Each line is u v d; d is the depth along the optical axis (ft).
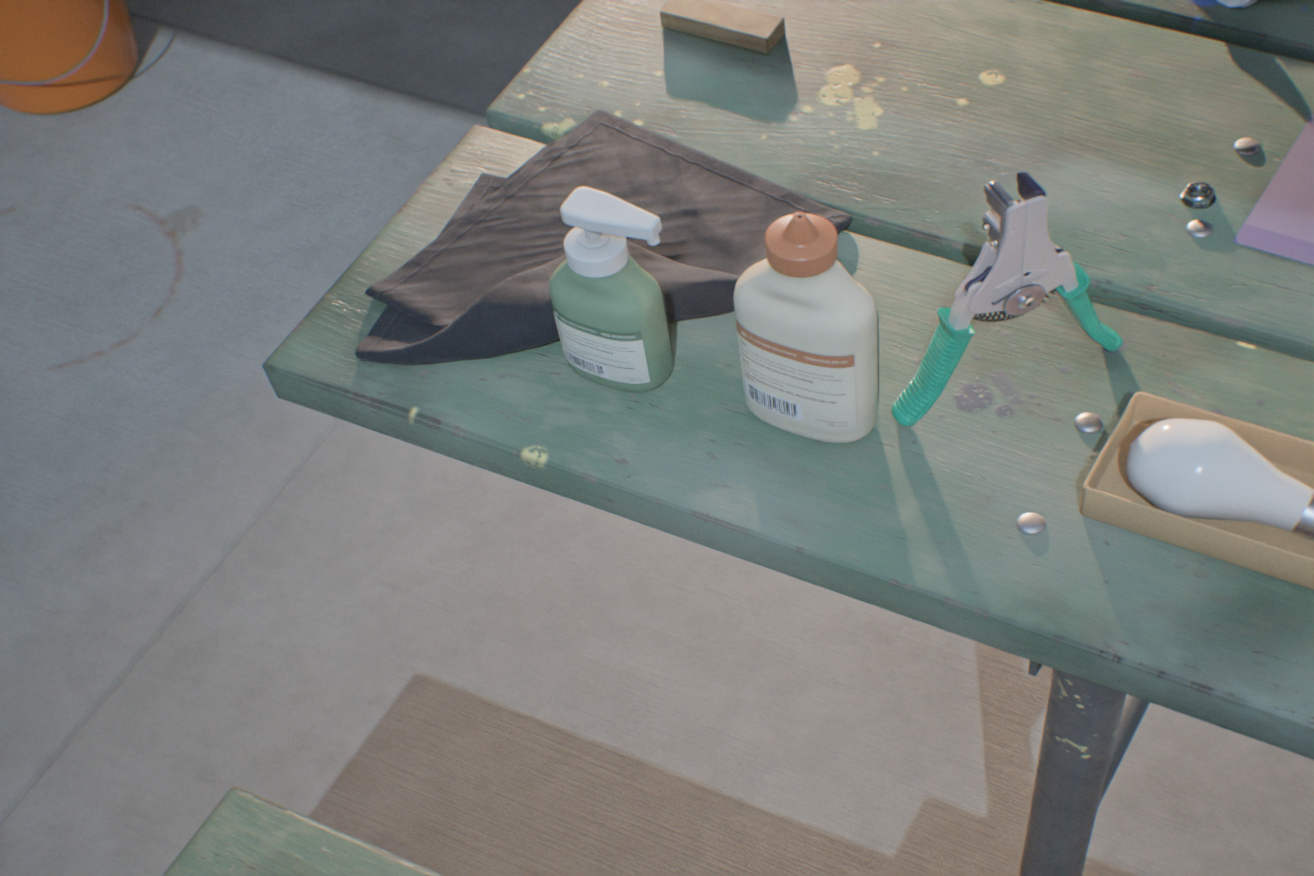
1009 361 3.559
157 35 8.014
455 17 7.937
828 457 3.460
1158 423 3.254
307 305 7.045
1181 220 3.732
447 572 6.292
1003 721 5.807
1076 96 3.958
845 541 3.349
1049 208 3.779
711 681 5.969
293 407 6.762
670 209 3.840
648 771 5.802
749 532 3.381
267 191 7.416
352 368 3.676
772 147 3.941
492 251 3.810
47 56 7.447
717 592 6.162
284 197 7.389
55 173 7.567
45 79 7.555
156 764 5.953
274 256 7.207
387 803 5.808
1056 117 3.927
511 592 6.225
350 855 4.148
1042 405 3.492
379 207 7.317
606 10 4.234
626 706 5.940
